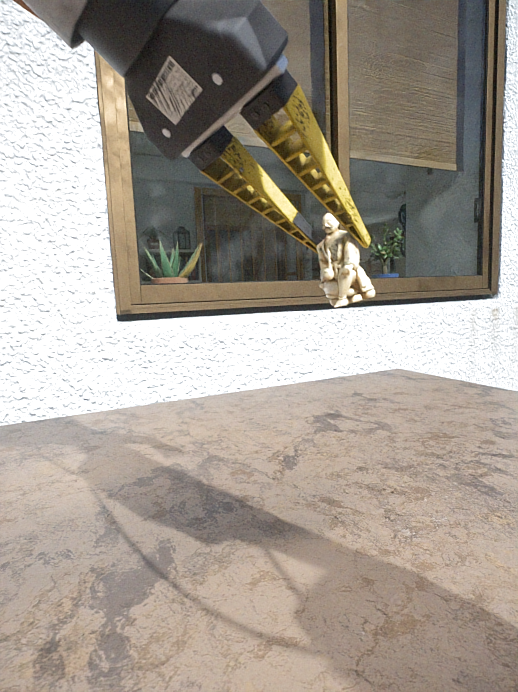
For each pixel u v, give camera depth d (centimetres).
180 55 21.4
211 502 45.8
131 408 87.2
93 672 25.4
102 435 70.4
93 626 29.0
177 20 20.0
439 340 163.7
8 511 45.7
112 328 111.2
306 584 32.3
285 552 36.4
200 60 21.2
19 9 96.1
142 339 114.8
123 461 58.6
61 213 103.7
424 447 59.1
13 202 99.2
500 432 63.8
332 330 141.6
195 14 20.0
